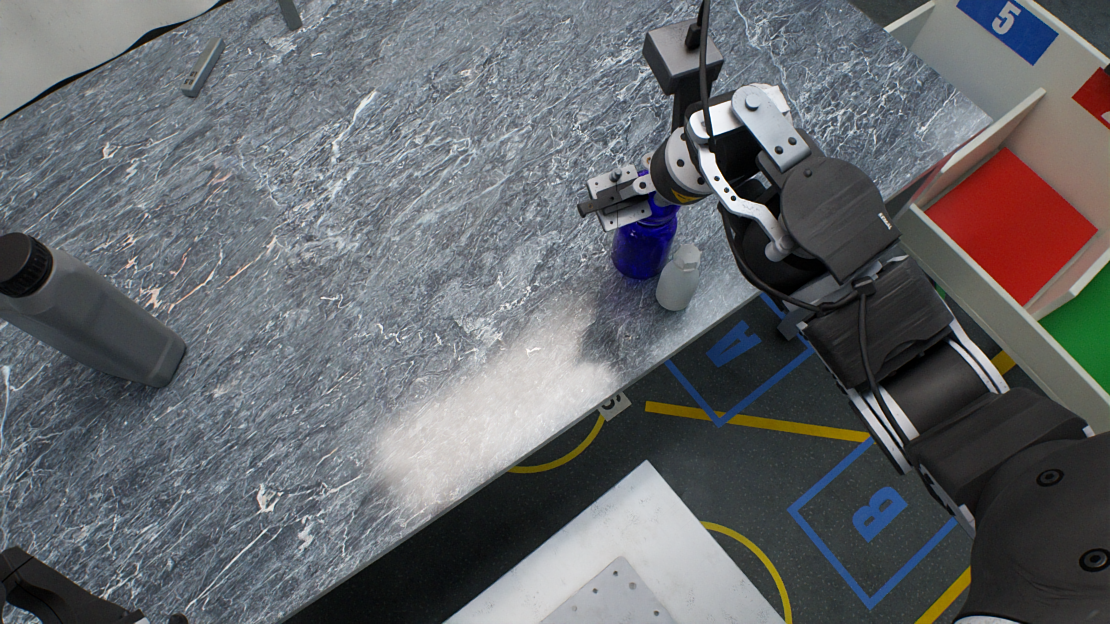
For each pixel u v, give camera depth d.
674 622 0.796
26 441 0.621
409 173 0.759
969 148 1.096
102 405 0.638
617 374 0.653
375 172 0.760
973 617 0.182
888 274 0.362
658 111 0.798
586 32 0.859
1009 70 1.205
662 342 0.667
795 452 1.369
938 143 0.780
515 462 0.622
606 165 0.763
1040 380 1.103
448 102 0.806
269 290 0.694
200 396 0.643
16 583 0.295
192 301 0.689
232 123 0.796
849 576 1.258
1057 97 1.150
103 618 0.317
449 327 0.675
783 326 1.442
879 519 1.305
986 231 1.207
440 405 0.639
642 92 0.812
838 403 1.414
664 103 0.804
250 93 0.818
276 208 0.740
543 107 0.802
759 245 0.413
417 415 0.635
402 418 0.634
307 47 0.852
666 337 0.669
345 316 0.681
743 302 0.690
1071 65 1.093
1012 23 1.146
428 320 0.679
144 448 0.619
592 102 0.805
